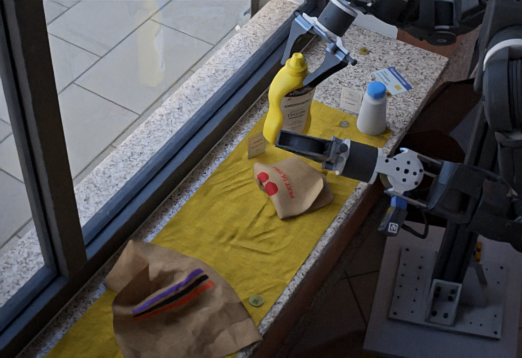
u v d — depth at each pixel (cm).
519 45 116.0
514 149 113.5
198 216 149.1
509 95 110.6
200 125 161.6
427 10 151.2
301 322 202.9
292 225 147.5
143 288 129.6
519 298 164.2
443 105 214.7
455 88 221.5
